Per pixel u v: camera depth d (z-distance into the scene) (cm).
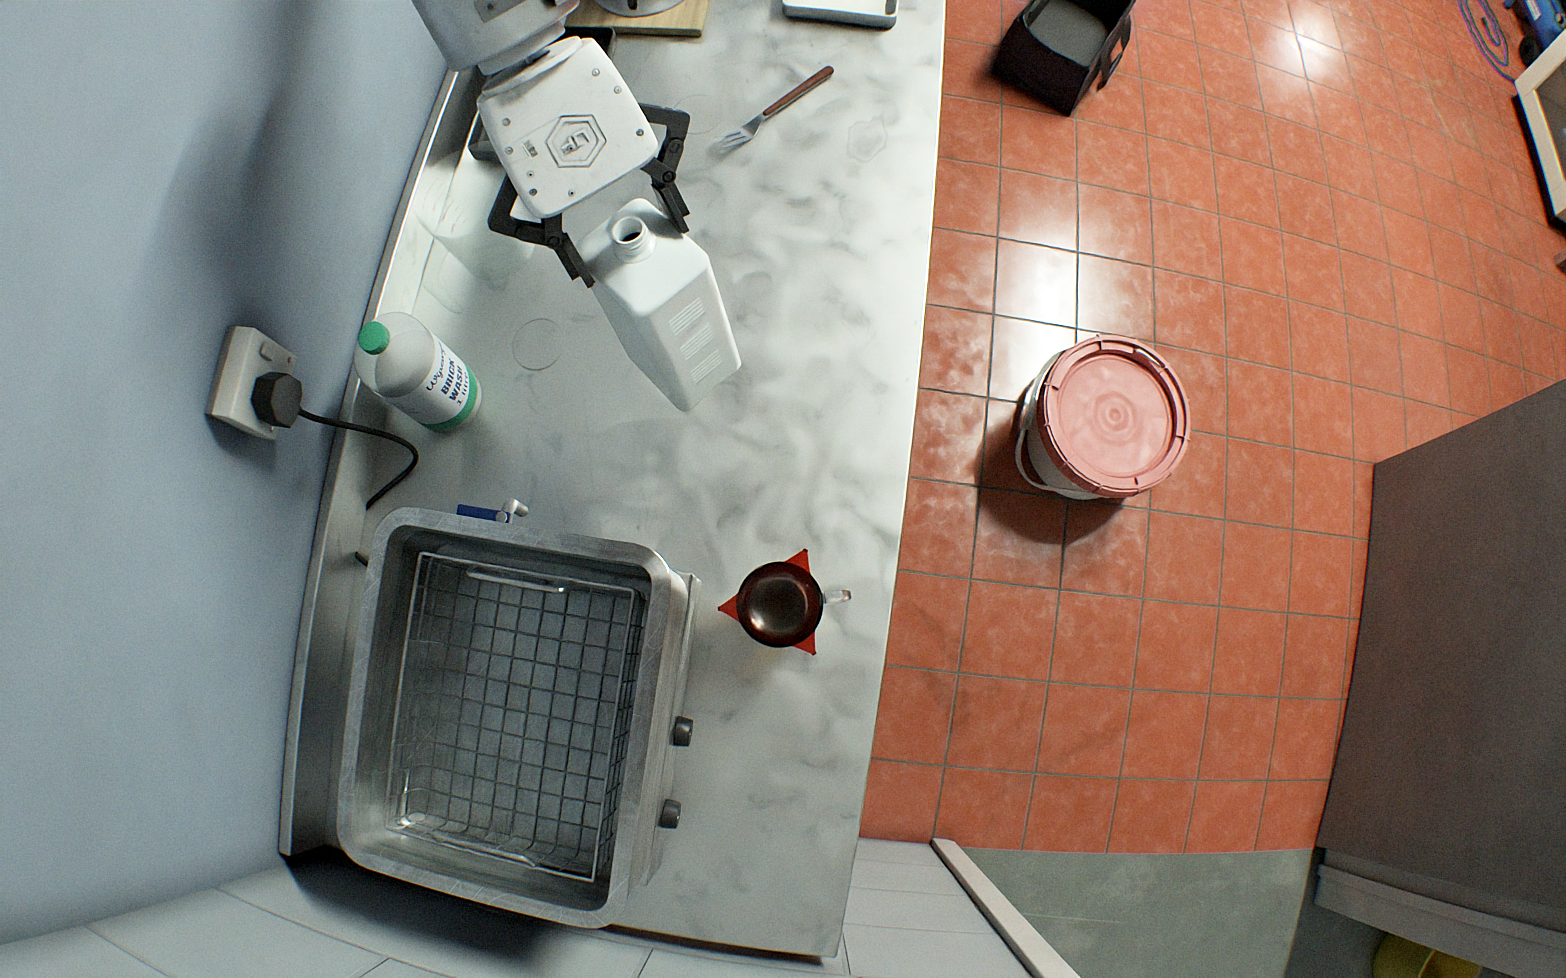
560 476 102.5
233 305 71.9
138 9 47.6
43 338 47.0
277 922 68.9
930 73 112.7
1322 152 208.1
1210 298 199.2
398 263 101.2
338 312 92.3
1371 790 153.7
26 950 39.6
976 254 203.0
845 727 95.6
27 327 45.0
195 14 54.8
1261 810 172.9
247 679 80.3
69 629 52.3
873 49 113.8
